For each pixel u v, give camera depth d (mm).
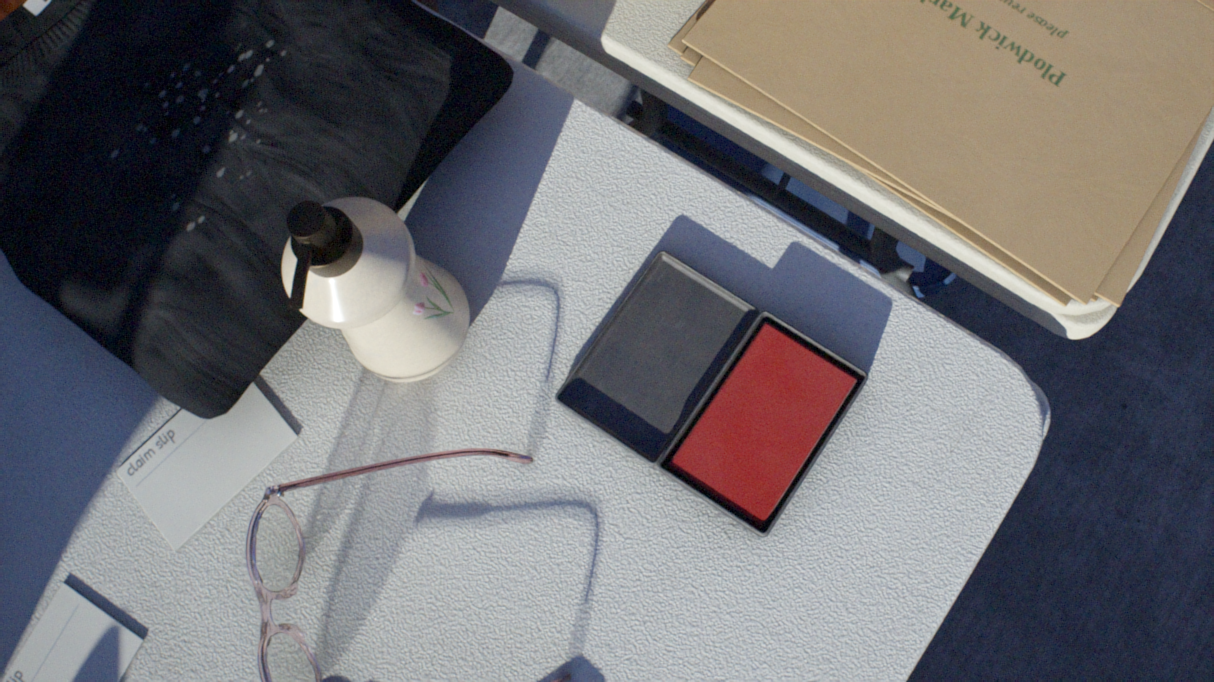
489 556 599
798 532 604
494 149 675
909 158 661
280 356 634
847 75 677
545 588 594
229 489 607
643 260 653
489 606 591
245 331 582
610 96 1511
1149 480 1350
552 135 678
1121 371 1393
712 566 598
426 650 583
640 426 619
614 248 655
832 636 587
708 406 612
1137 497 1343
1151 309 1419
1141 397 1383
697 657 583
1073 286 636
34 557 594
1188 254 1443
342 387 628
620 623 588
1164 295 1425
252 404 622
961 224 658
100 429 619
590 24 703
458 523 604
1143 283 1430
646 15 705
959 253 661
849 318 642
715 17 690
